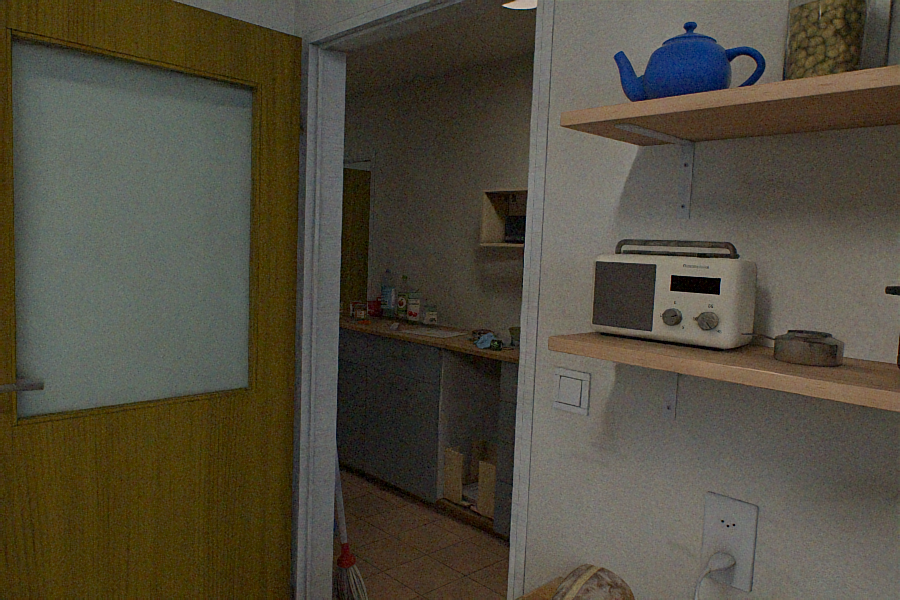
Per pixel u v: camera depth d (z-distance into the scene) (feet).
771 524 3.490
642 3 3.934
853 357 3.191
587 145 4.240
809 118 2.972
